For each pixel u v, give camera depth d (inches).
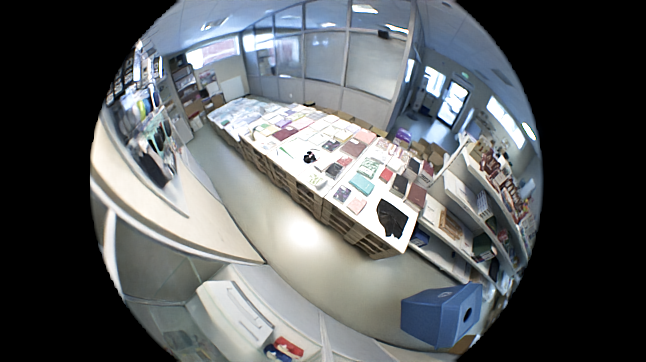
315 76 97.36
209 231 23.88
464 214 34.27
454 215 39.07
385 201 41.96
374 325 30.79
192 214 20.91
